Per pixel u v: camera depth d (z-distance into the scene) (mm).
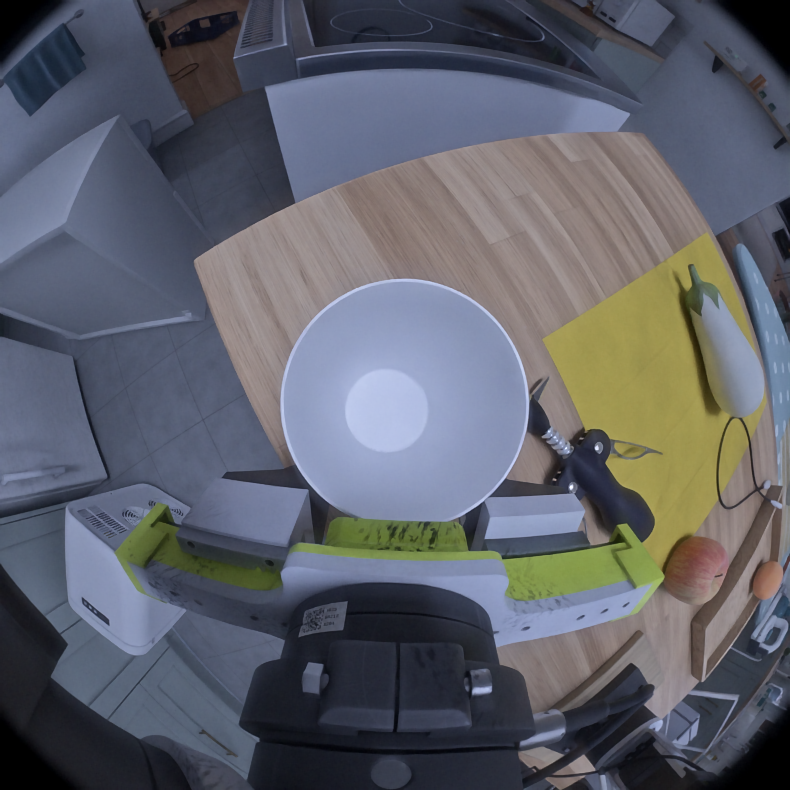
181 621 978
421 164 240
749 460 255
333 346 136
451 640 52
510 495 113
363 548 72
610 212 255
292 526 91
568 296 239
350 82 307
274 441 212
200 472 1056
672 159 844
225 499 98
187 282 944
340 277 225
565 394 232
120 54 449
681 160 799
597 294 243
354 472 146
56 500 737
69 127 594
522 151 252
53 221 343
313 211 228
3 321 965
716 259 276
